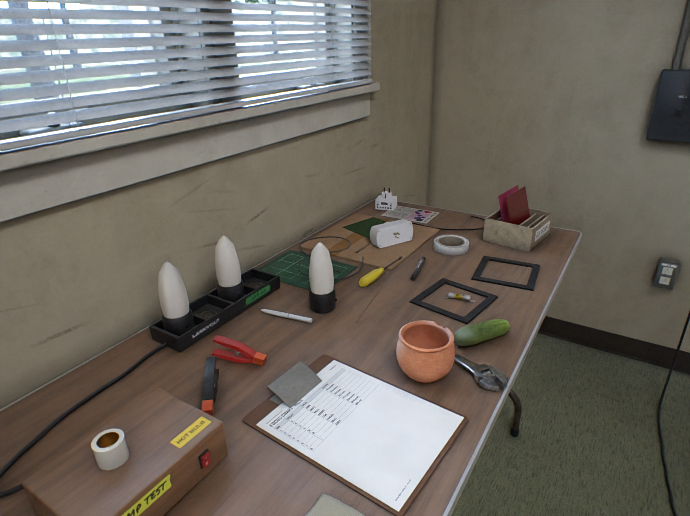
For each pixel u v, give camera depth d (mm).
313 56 1340
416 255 1409
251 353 952
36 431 807
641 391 1948
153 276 1091
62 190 863
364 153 1781
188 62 1008
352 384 890
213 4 1026
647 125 1793
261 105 1209
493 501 1510
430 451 742
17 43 738
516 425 1727
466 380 897
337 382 896
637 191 1892
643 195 1886
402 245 1468
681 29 1625
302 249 1471
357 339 1028
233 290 1132
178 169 1069
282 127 1336
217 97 1082
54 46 778
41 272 878
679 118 1684
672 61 1683
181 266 1155
